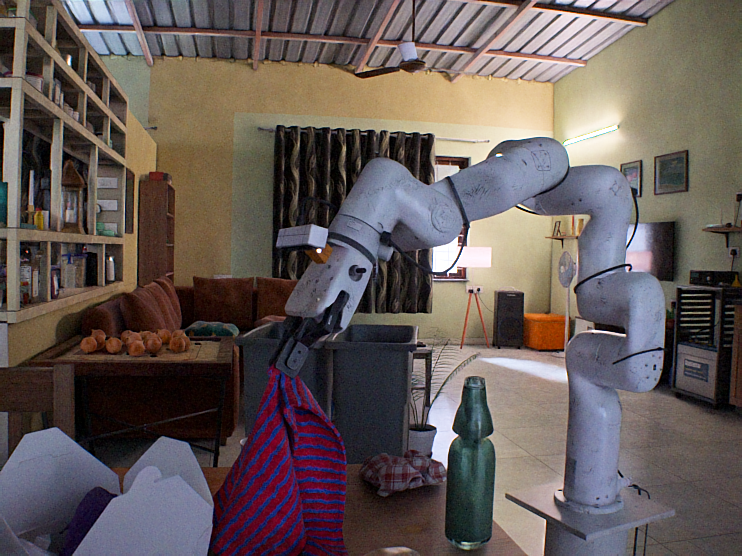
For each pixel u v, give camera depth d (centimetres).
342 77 774.7
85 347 295.1
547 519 108.2
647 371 102.2
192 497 69.3
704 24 535.9
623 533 108.4
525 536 255.2
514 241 822.6
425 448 355.4
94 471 77.6
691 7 552.0
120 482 101.8
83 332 354.2
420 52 732.4
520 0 593.8
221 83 748.9
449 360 694.2
